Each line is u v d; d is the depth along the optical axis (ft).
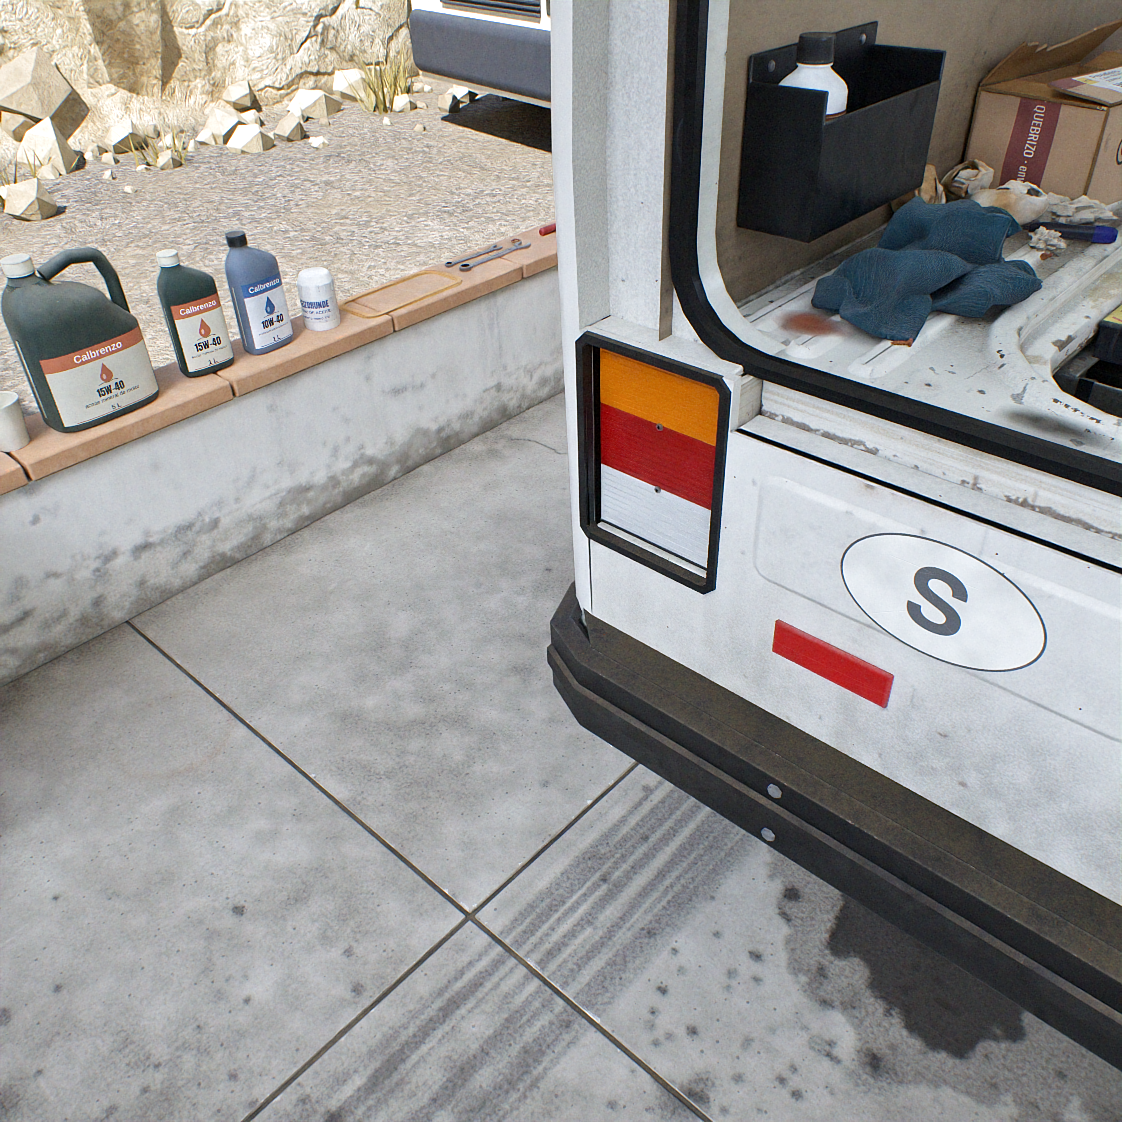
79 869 4.807
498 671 5.856
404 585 6.569
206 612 6.406
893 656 2.771
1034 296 3.105
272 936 4.475
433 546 6.924
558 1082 3.906
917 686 2.761
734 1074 3.908
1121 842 2.534
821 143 2.684
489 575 6.628
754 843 4.798
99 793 5.194
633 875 4.673
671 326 2.957
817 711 3.089
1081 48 4.010
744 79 2.750
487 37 14.787
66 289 5.391
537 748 5.349
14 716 5.684
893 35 3.262
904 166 3.109
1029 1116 3.745
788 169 2.783
